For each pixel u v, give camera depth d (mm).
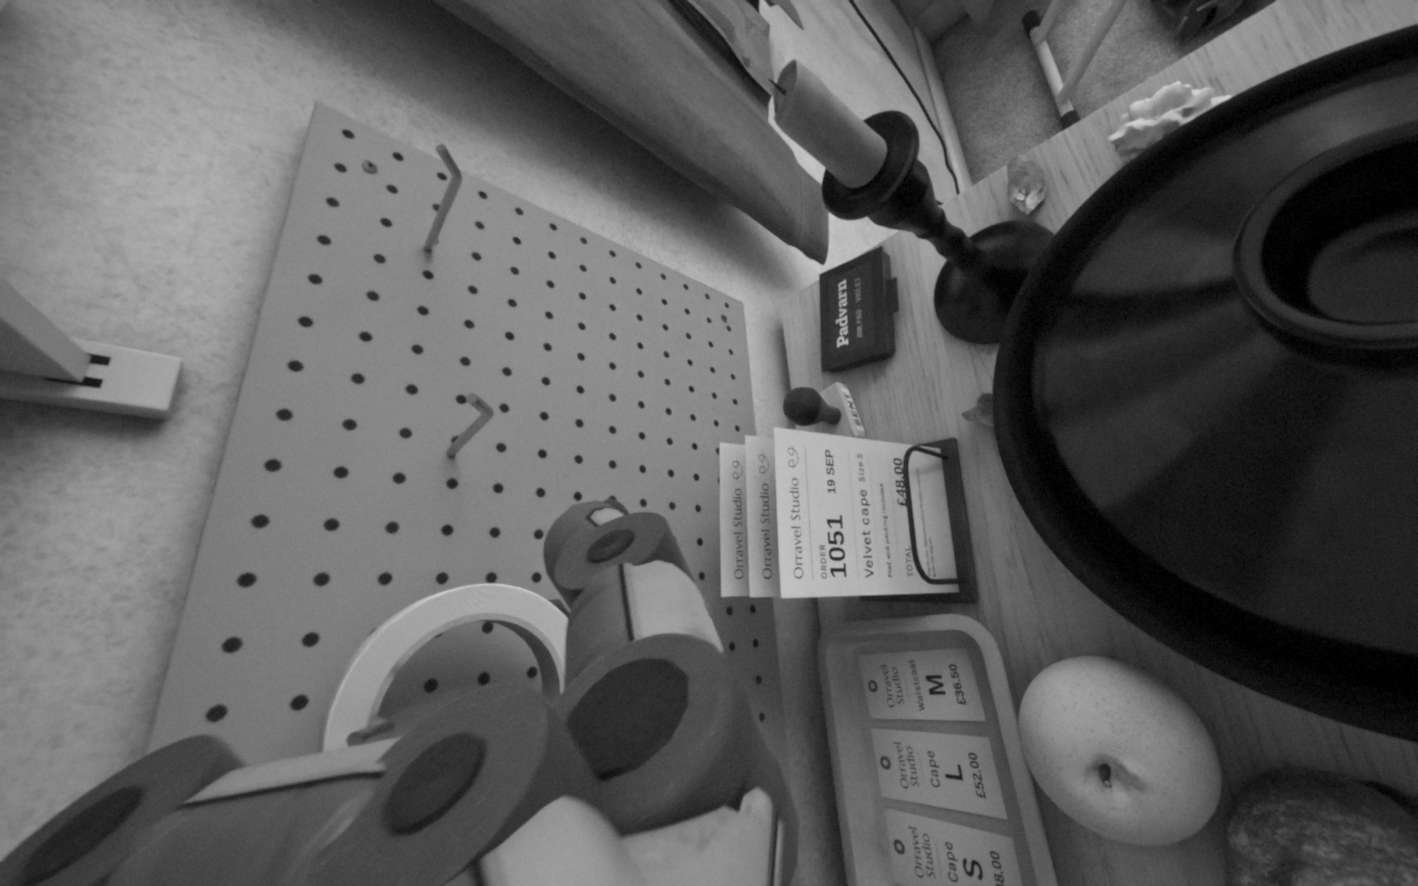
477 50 412
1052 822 316
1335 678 223
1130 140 326
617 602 64
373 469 263
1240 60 316
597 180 460
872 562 346
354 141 305
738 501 370
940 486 392
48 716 189
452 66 391
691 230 530
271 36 310
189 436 235
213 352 249
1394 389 160
